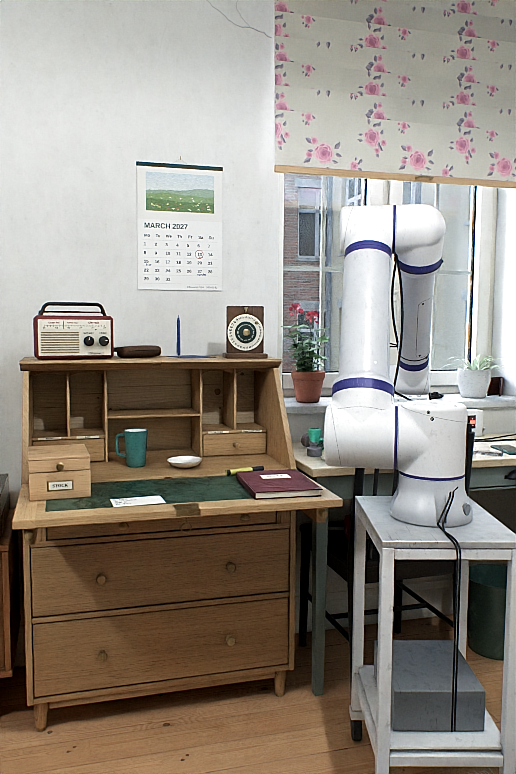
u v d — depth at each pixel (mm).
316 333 2638
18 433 2318
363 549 1900
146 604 2017
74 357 2103
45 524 1561
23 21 2210
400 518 1663
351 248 1879
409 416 1649
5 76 2210
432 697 1620
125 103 2316
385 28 2504
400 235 1872
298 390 2660
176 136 2371
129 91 2316
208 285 2441
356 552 1901
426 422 1622
